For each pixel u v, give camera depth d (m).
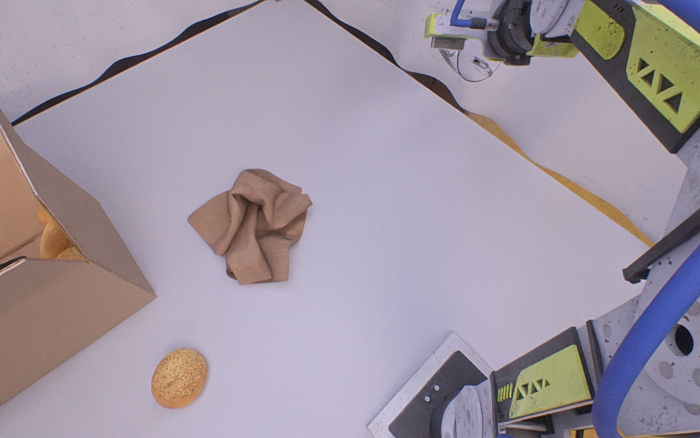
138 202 0.619
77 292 0.417
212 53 0.798
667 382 0.135
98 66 0.749
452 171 0.658
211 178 0.644
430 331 0.525
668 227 0.140
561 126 0.584
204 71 0.771
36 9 0.613
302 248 0.583
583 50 0.208
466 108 0.725
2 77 0.649
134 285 0.481
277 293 0.548
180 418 0.469
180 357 0.474
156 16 0.758
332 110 0.723
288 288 0.552
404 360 0.506
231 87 0.750
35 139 0.680
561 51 0.306
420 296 0.549
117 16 0.714
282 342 0.515
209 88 0.748
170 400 0.454
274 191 0.561
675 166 0.513
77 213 0.466
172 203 0.619
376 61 0.792
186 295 0.545
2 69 0.643
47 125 0.696
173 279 0.556
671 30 0.146
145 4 0.728
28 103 0.704
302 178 0.646
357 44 0.818
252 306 0.538
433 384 0.467
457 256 0.580
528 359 0.243
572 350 0.194
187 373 0.463
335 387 0.489
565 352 0.200
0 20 0.597
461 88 0.708
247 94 0.741
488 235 0.598
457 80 0.715
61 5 0.645
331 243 0.588
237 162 0.661
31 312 0.391
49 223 0.465
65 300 0.413
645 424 0.149
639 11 0.164
